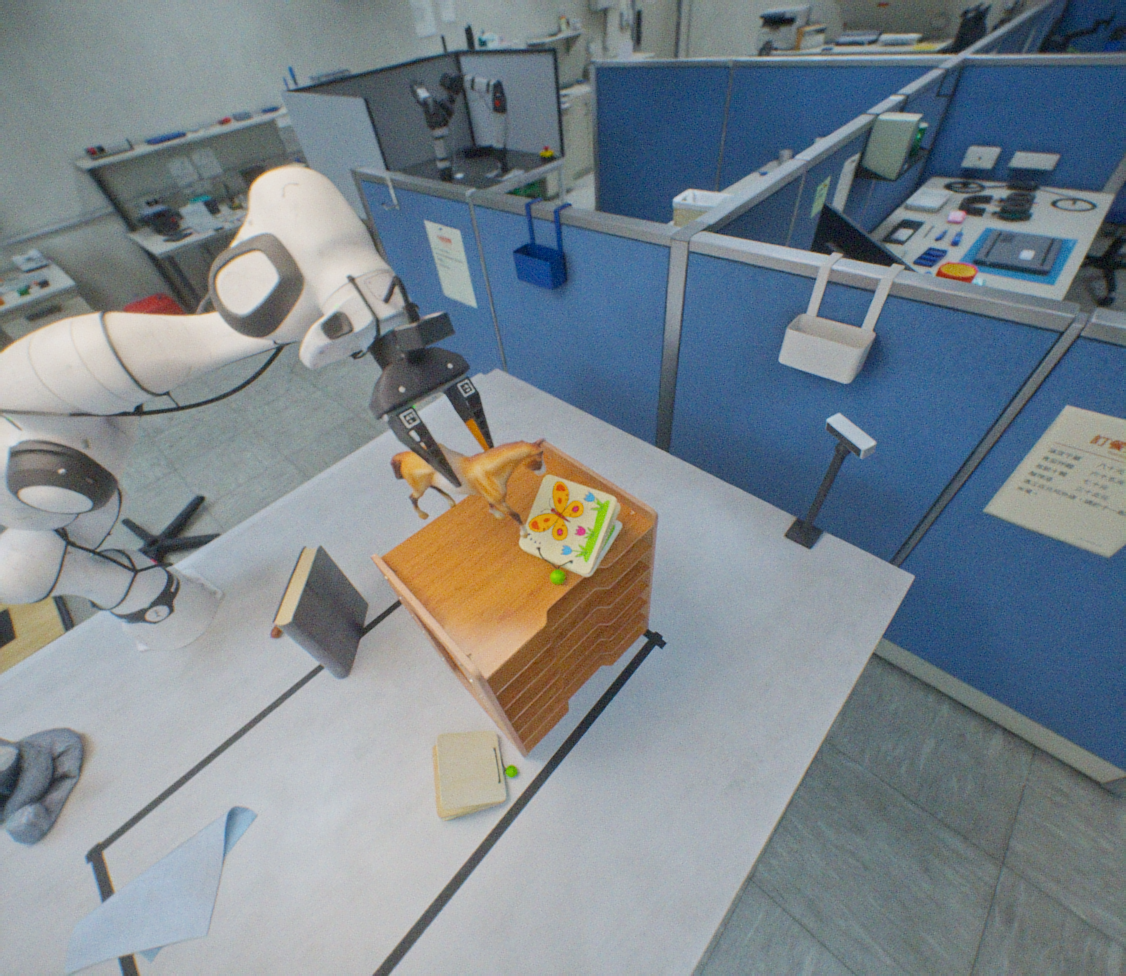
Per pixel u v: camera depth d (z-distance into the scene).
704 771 0.793
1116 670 1.094
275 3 3.309
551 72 3.021
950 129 2.316
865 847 1.287
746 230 1.360
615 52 5.552
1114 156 2.041
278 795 0.836
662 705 0.869
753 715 0.842
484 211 1.578
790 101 2.662
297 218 0.470
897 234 2.043
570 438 1.378
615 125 3.402
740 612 0.972
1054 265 1.755
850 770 1.406
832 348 1.009
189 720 0.942
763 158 2.914
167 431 2.937
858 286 0.975
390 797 0.816
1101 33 3.266
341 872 0.754
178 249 2.988
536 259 1.439
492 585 0.657
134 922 0.734
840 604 0.961
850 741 1.455
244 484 2.534
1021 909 1.178
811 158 1.454
